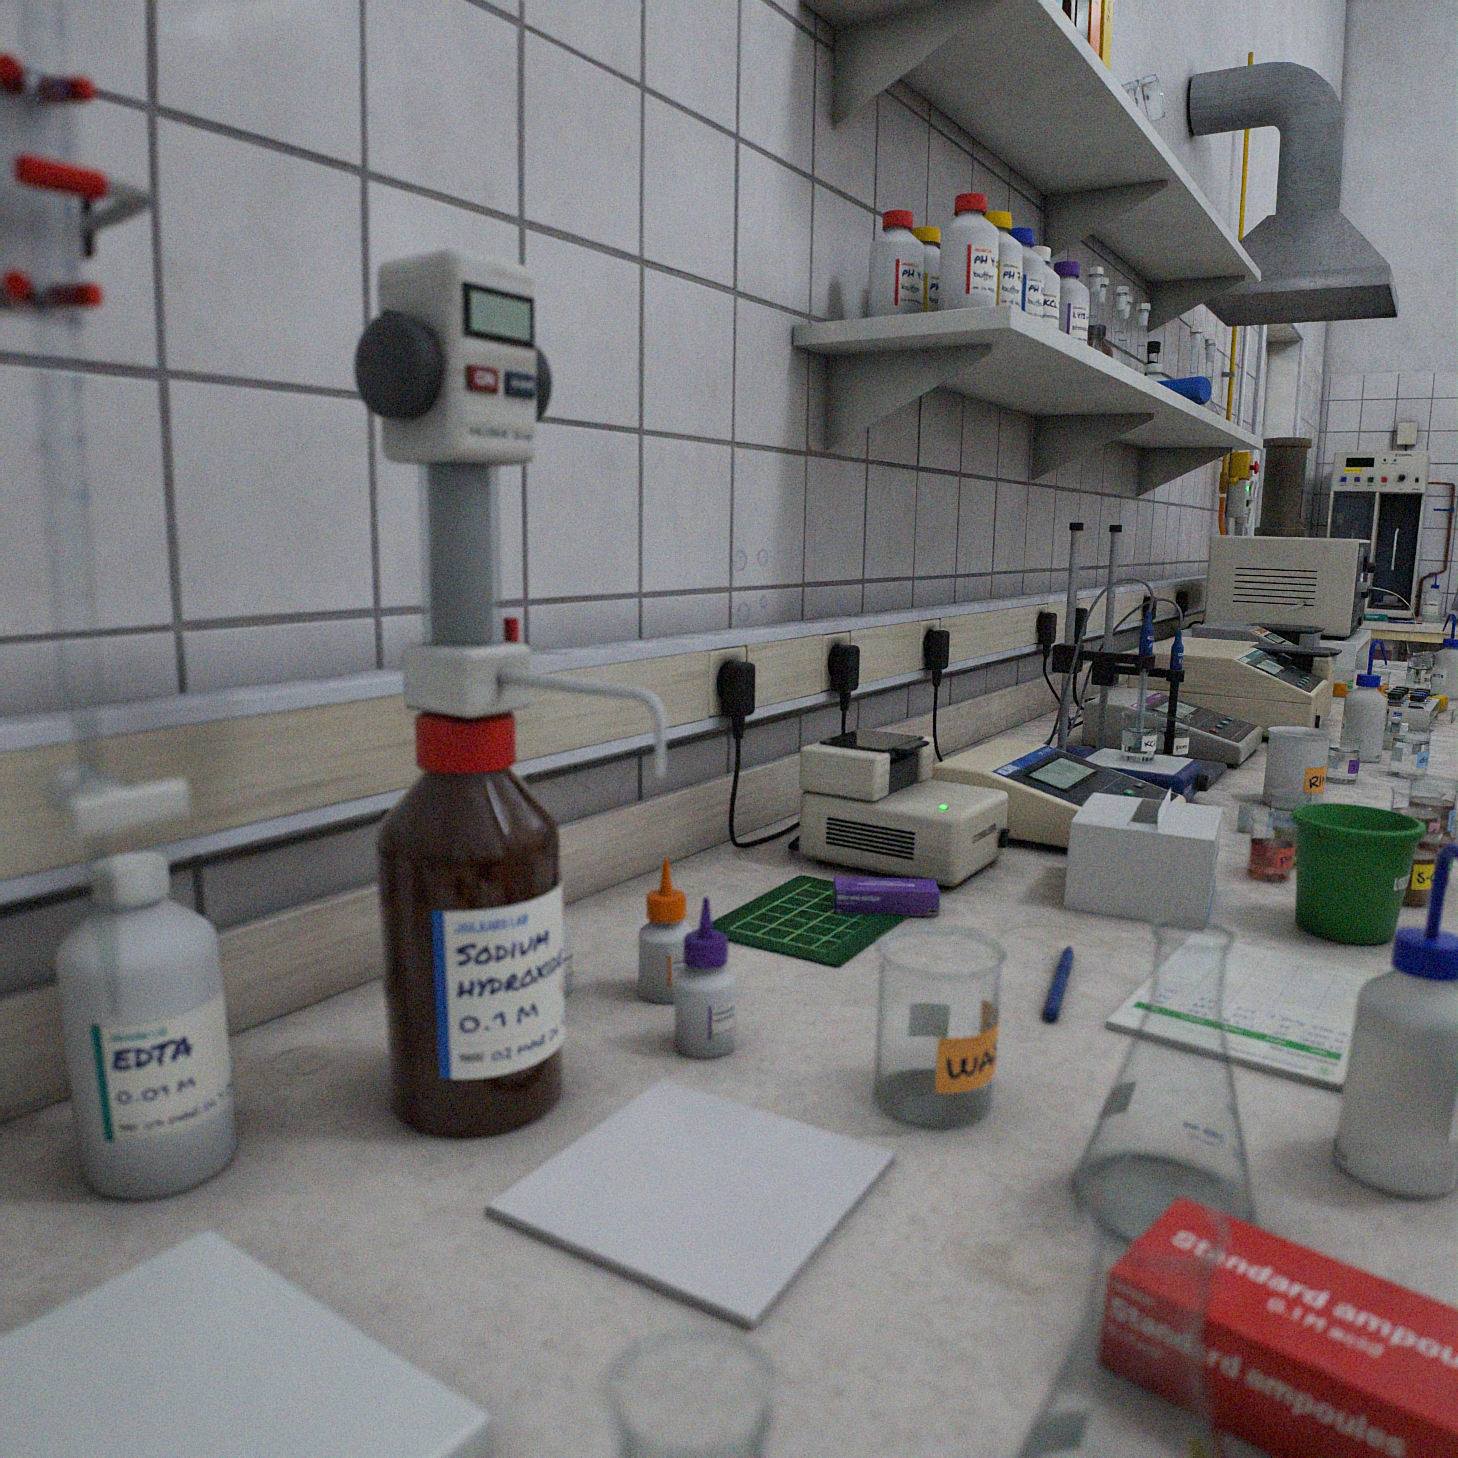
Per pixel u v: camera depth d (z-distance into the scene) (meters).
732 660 1.080
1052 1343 0.440
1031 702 1.945
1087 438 1.796
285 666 0.719
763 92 1.090
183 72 0.611
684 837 1.099
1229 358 3.191
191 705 0.621
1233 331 3.078
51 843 0.562
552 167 0.864
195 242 0.632
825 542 1.299
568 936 0.764
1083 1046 0.706
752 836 1.187
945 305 1.138
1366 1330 0.382
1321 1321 0.387
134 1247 0.485
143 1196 0.519
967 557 1.666
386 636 0.786
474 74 0.787
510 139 0.824
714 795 1.135
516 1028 0.584
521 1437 0.388
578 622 0.955
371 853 0.797
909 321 1.108
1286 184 2.435
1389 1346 0.373
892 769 1.066
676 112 0.982
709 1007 0.677
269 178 0.666
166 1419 0.362
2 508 0.563
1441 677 2.307
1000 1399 0.410
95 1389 0.373
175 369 0.633
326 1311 0.420
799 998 0.776
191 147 0.622
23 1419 0.357
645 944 0.760
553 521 0.915
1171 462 2.396
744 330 1.111
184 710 0.618
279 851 0.732
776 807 1.243
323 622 0.740
